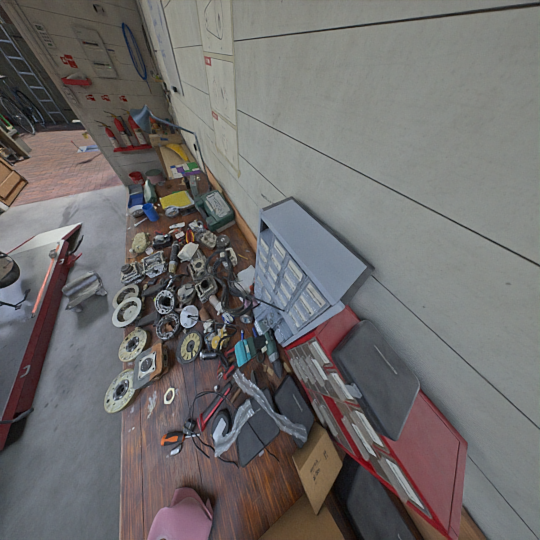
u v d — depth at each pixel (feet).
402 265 0.823
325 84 0.859
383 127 0.701
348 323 1.116
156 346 1.663
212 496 1.261
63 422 3.293
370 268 0.902
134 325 2.002
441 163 0.586
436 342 0.802
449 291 0.690
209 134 3.204
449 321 0.726
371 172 0.804
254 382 1.571
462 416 0.811
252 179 2.102
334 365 0.961
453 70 0.499
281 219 1.128
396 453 0.735
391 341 1.037
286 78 1.072
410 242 0.757
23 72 12.928
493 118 0.467
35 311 4.097
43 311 4.215
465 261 0.616
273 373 1.820
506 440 0.688
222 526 1.183
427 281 0.749
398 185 0.723
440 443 0.771
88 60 6.111
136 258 2.664
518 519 0.747
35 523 2.577
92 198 8.298
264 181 1.829
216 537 1.153
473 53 0.460
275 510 1.248
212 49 1.863
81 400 3.522
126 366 1.732
